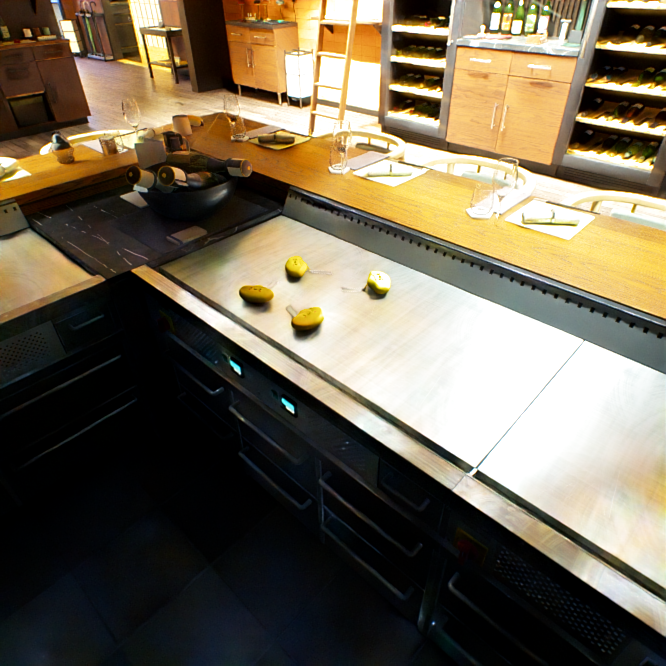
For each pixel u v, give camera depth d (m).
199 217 1.681
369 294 1.395
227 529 1.587
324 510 1.315
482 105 4.115
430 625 1.203
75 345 1.464
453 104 4.289
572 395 1.064
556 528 0.842
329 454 1.146
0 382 1.348
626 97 3.851
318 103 6.136
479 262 1.376
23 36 5.057
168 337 1.526
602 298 1.191
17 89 4.937
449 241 1.434
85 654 1.307
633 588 0.716
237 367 1.273
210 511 1.639
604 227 1.587
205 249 1.626
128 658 1.298
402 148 2.543
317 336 1.244
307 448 1.191
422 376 1.120
